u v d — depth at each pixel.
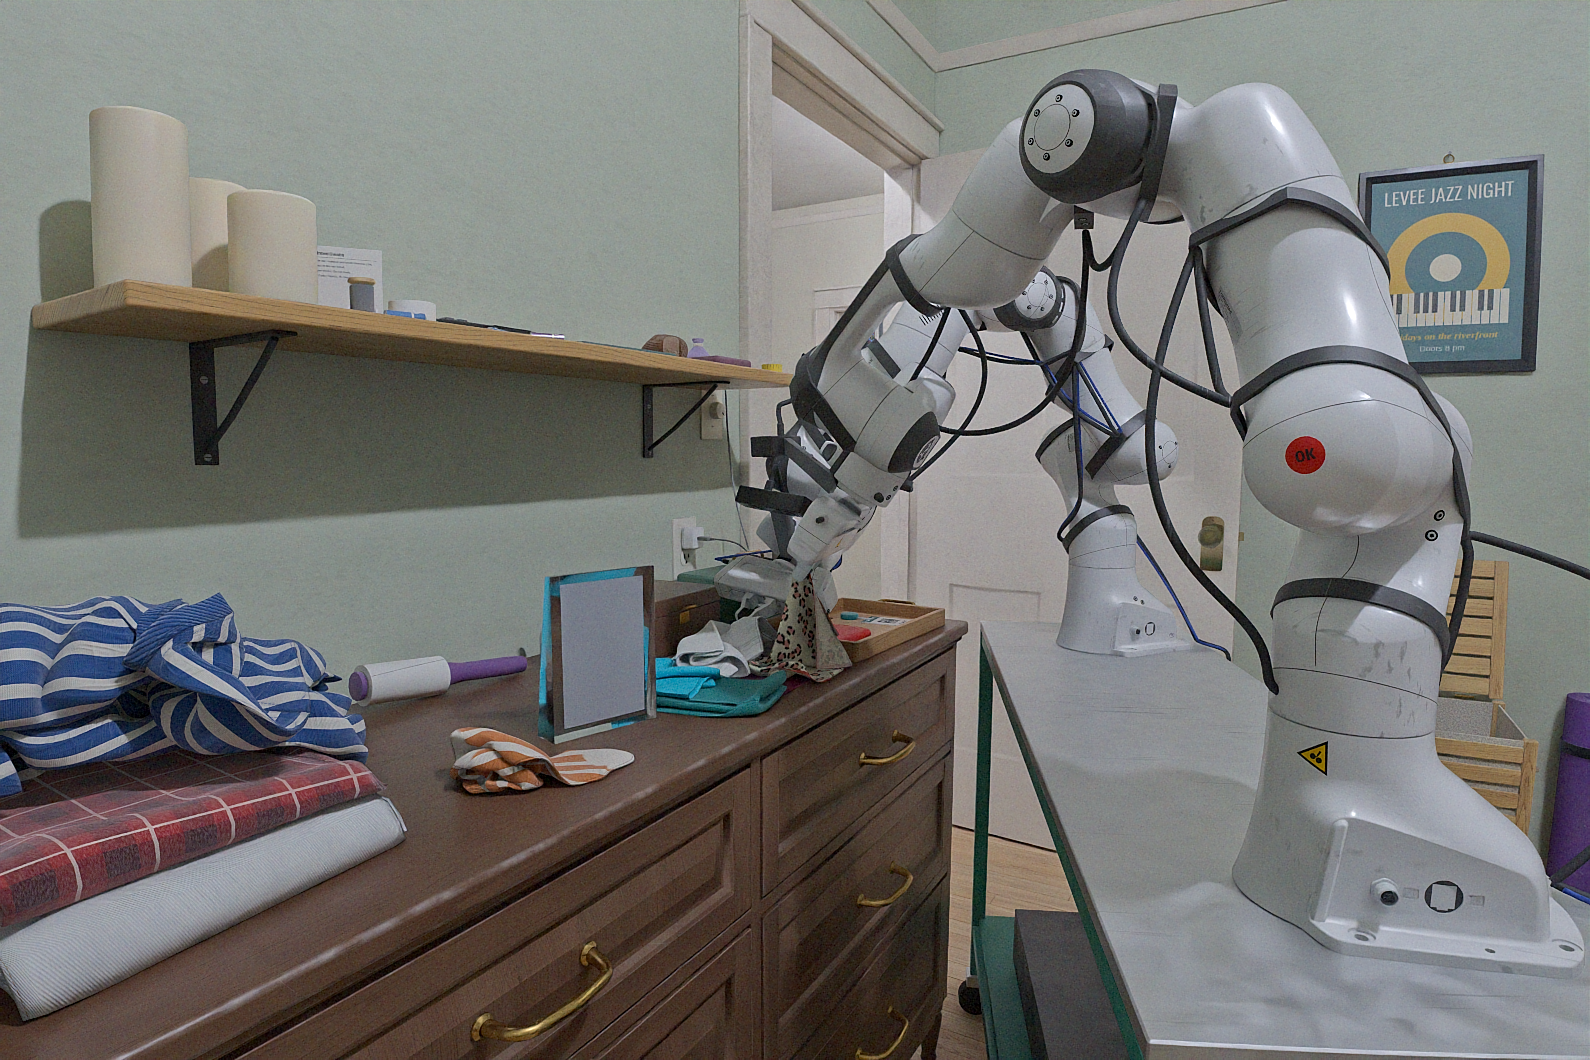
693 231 1.588
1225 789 0.828
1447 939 0.542
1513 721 1.786
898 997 1.366
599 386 1.393
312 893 0.570
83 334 0.776
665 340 1.386
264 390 0.929
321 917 0.540
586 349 1.072
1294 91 2.106
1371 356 0.528
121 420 0.809
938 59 2.548
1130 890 0.638
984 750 1.669
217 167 0.871
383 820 0.633
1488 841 0.541
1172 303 0.625
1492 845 0.539
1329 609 0.582
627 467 1.462
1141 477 1.337
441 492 1.140
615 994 0.757
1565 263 1.856
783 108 3.775
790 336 5.449
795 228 5.368
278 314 0.738
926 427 0.968
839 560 1.366
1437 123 1.958
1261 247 0.592
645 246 1.473
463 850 0.639
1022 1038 1.339
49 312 0.714
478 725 0.934
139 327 0.746
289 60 0.928
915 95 2.461
